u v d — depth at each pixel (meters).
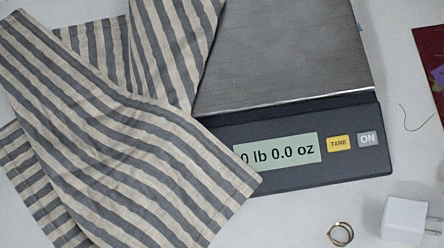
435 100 0.847
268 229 0.793
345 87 0.810
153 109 0.811
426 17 0.898
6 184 0.830
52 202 0.817
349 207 0.799
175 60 0.823
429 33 0.885
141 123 0.816
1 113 0.869
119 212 0.769
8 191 0.826
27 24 0.920
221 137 0.805
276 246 0.784
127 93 0.860
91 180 0.803
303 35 0.841
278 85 0.815
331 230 0.789
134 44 0.863
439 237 0.779
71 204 0.794
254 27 0.849
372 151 0.803
